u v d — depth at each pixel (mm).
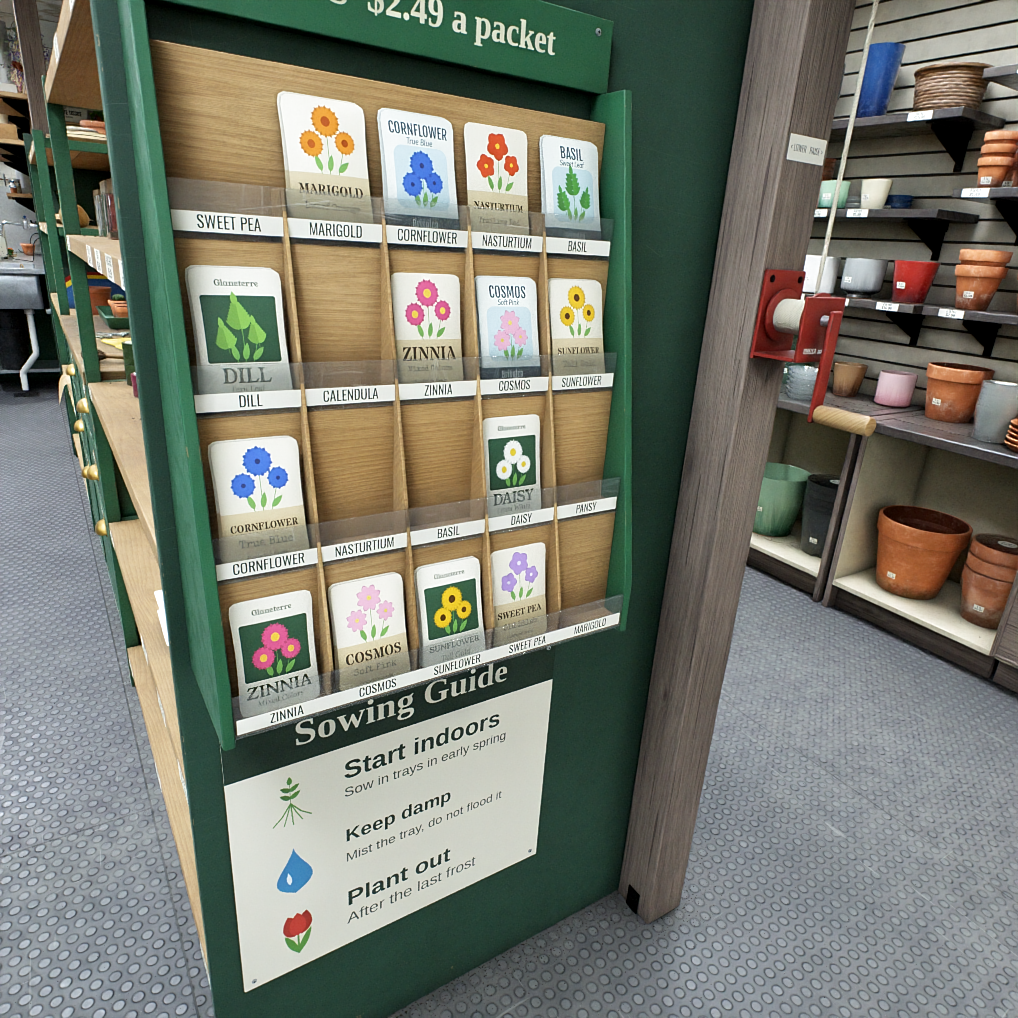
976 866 1581
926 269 2498
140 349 675
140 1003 1194
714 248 1028
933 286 2672
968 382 2411
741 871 1529
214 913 936
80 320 1650
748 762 1862
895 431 2366
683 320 1041
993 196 2223
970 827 1692
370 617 745
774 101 915
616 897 1448
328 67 683
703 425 1092
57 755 1730
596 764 1283
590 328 852
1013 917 1461
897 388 2660
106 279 3235
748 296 990
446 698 1027
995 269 2315
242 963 984
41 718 1854
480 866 1194
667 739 1264
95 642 2200
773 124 921
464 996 1239
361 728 961
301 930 1023
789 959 1343
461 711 1052
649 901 1374
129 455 1194
